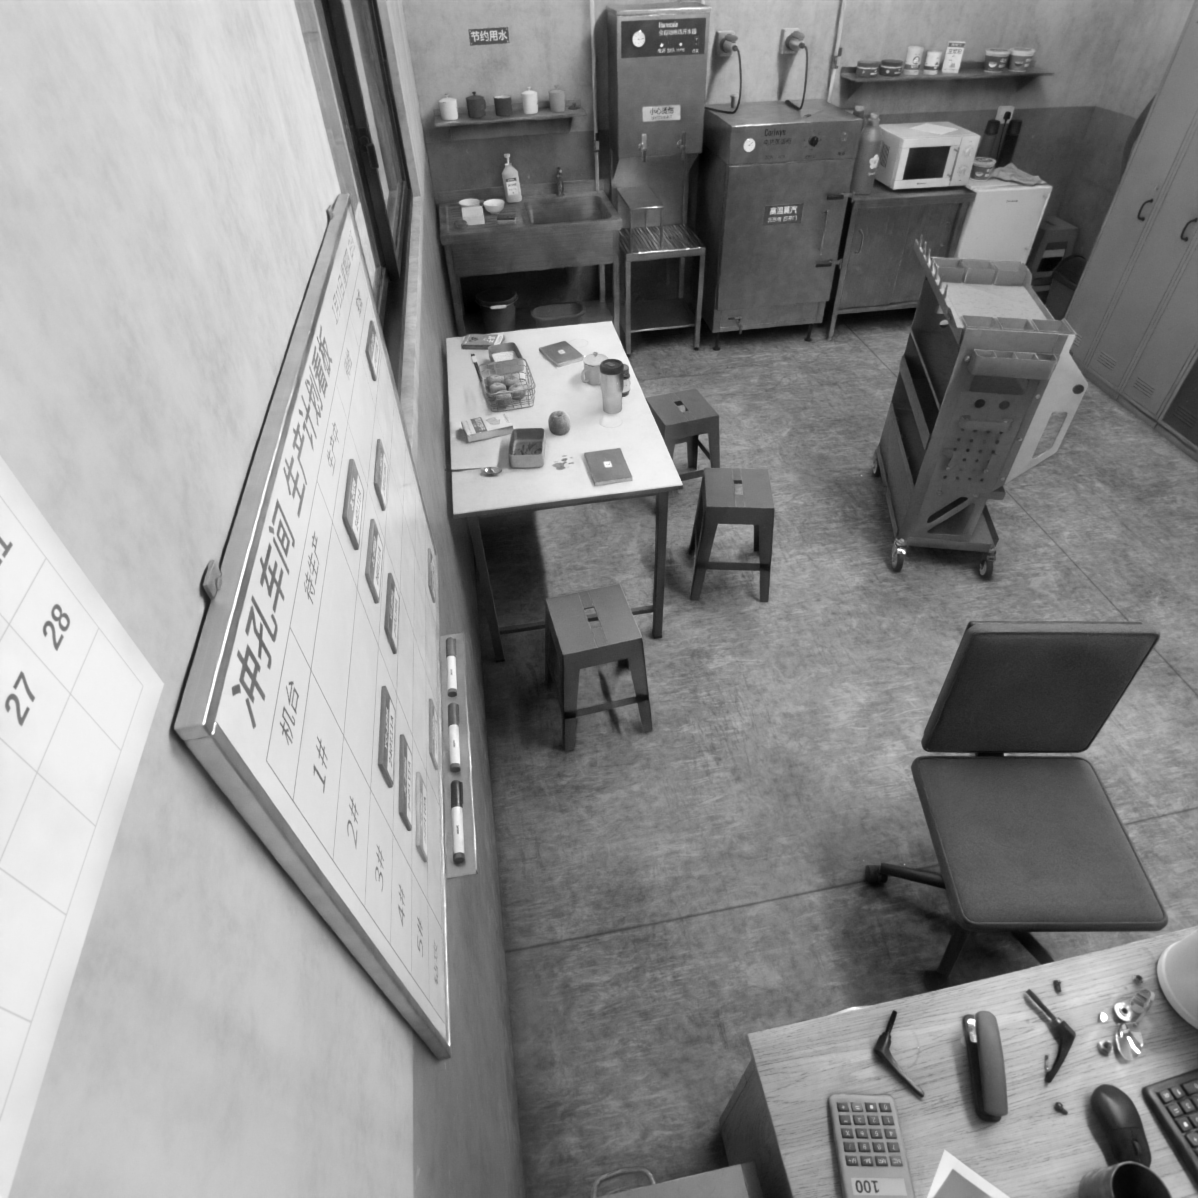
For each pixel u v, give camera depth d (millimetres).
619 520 3257
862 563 3021
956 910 1562
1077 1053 1118
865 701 2514
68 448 324
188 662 413
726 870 2095
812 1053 1133
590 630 2177
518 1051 1771
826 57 3819
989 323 2382
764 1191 1237
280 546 560
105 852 303
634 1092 1703
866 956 1912
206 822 405
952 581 2932
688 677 2609
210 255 531
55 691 287
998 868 1613
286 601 556
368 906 655
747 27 3662
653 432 2420
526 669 2652
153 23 475
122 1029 300
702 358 4351
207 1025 370
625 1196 1061
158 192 453
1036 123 4243
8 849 248
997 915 1539
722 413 3893
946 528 2982
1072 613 2790
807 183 3747
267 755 471
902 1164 1011
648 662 2664
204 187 535
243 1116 391
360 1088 595
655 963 1915
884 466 3240
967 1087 1092
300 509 625
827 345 4447
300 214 828
